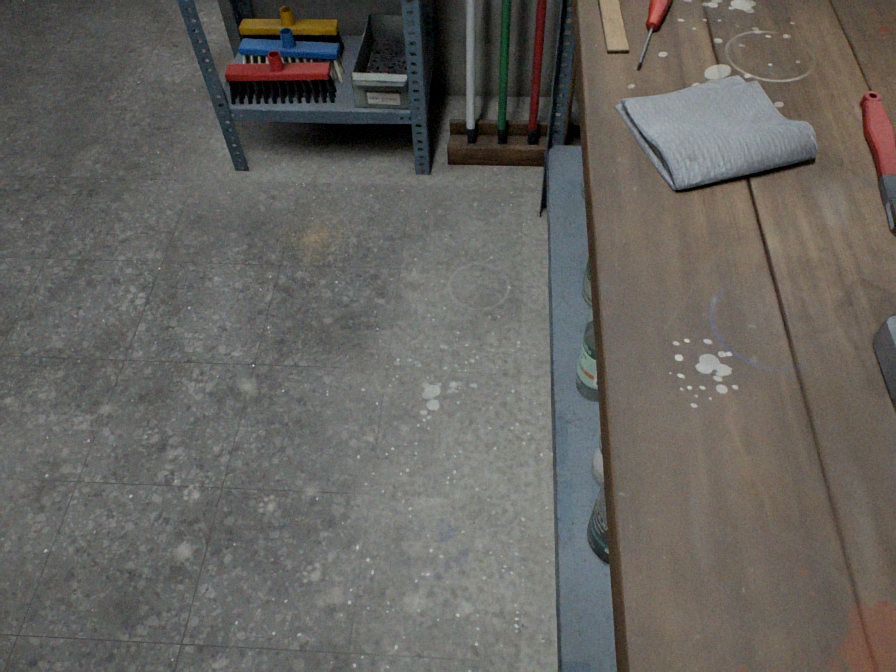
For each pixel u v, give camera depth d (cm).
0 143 208.6
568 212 159.5
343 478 145.5
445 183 195.0
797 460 49.3
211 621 129.9
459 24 198.7
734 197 64.1
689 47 77.5
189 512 142.0
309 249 182.0
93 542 138.8
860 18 80.0
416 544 137.3
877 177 65.3
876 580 44.6
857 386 52.6
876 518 46.9
